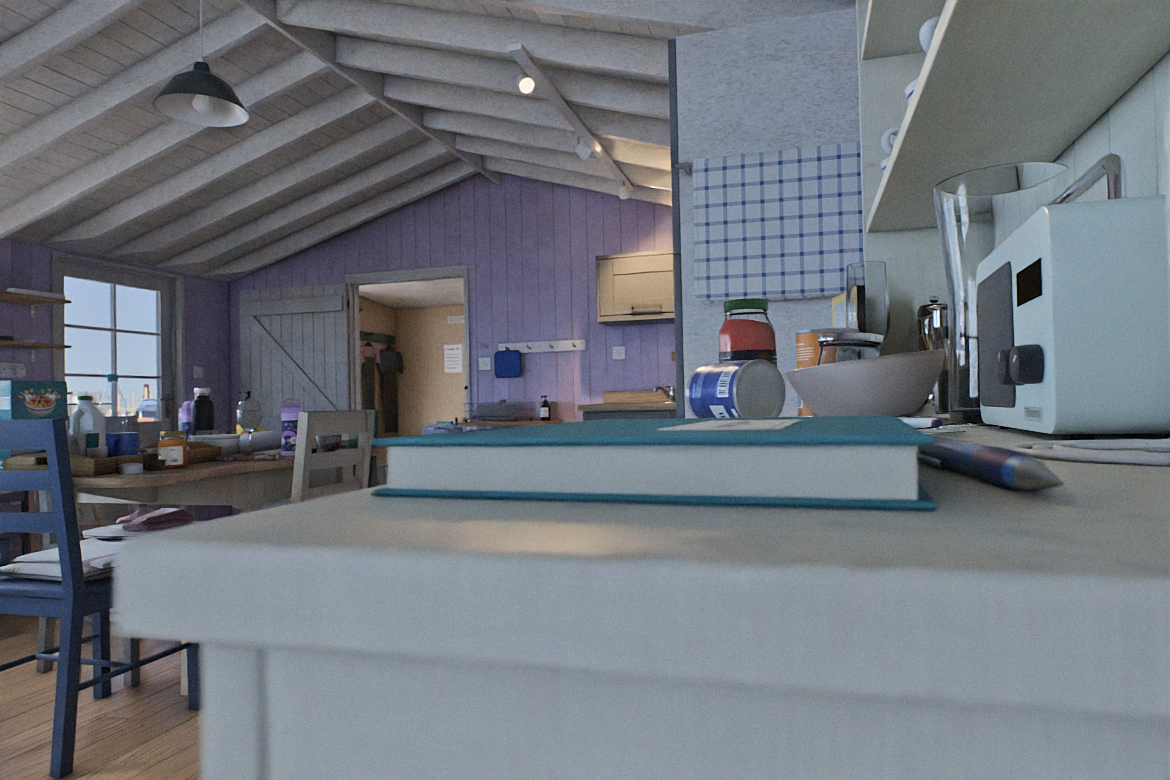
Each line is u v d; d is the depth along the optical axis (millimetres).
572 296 5063
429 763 153
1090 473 254
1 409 2076
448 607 141
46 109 3293
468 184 5290
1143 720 110
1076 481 232
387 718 156
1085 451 304
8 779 1870
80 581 1932
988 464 222
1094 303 408
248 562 154
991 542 139
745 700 135
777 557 130
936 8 1065
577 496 209
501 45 2710
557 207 5100
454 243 5316
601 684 143
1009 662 115
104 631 2397
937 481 240
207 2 2969
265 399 5671
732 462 198
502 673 149
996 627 115
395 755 155
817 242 1593
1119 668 111
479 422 4870
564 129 3508
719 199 1651
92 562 2039
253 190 4457
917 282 1199
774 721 134
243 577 155
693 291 1730
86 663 2130
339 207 5150
